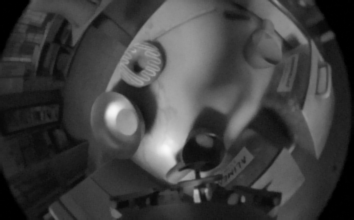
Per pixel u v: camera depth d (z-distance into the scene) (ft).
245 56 0.537
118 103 0.753
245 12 0.441
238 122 0.644
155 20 0.649
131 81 0.634
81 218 0.255
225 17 0.535
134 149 0.692
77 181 5.276
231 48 0.580
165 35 0.658
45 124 3.719
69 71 4.688
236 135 0.658
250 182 0.601
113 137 0.792
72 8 0.461
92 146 4.857
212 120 0.681
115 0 3.358
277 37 0.438
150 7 3.153
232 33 0.554
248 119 0.625
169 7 0.606
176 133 0.742
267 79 0.549
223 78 0.628
